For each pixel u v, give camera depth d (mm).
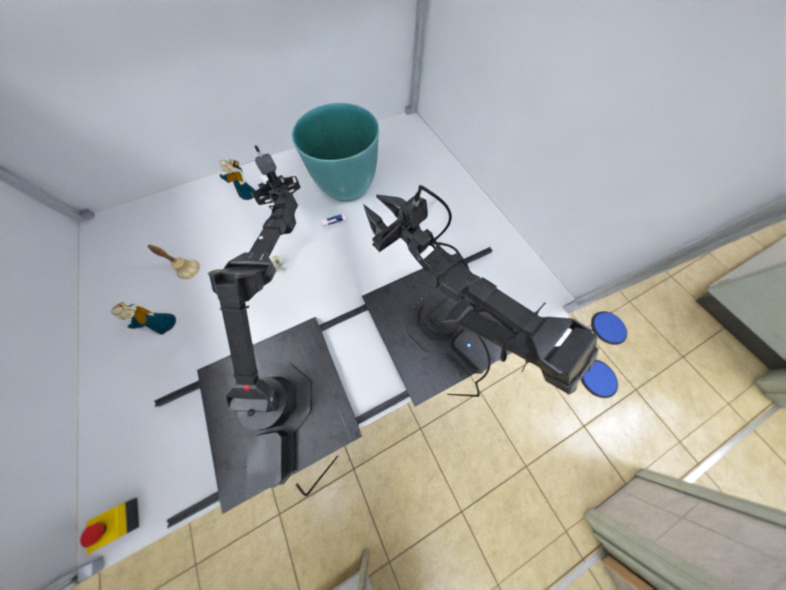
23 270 736
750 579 743
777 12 341
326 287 862
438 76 993
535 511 1244
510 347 506
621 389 1465
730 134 417
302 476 1308
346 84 1016
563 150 674
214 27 733
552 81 628
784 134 373
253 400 569
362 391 729
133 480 648
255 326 809
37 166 812
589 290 777
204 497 633
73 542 595
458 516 1239
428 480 1297
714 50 398
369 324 809
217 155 1023
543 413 1417
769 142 387
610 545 1112
